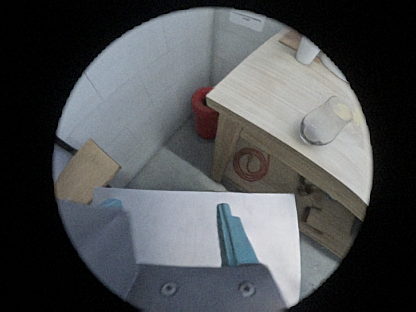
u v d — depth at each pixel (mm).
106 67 494
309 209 951
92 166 506
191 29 726
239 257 60
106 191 371
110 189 374
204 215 365
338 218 970
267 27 673
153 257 325
